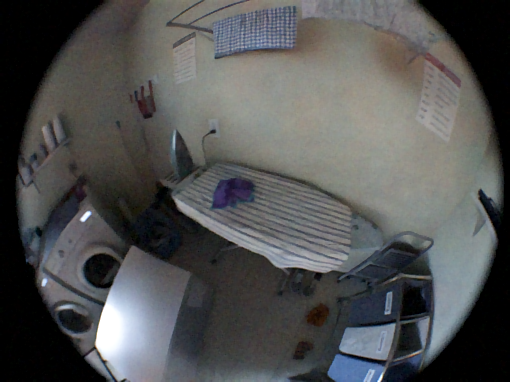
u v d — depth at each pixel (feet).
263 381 1.060
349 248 1.281
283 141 2.026
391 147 1.275
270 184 2.155
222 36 0.998
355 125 1.402
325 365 1.249
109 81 1.828
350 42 0.763
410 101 0.785
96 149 2.434
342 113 1.399
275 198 1.927
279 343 2.037
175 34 1.255
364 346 0.842
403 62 0.535
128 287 1.334
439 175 0.907
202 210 1.729
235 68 1.555
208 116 2.297
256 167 2.565
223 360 1.559
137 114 3.329
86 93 1.204
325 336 2.014
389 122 1.122
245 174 2.351
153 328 0.949
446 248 0.766
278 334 2.251
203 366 1.285
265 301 3.019
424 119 0.757
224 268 3.758
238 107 1.967
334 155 1.788
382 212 1.855
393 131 1.149
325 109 1.474
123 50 1.519
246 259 4.025
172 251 3.915
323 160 1.915
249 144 2.322
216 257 3.939
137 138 4.011
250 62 1.430
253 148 2.338
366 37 0.606
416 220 1.495
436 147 0.795
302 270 3.612
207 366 1.313
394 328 0.620
